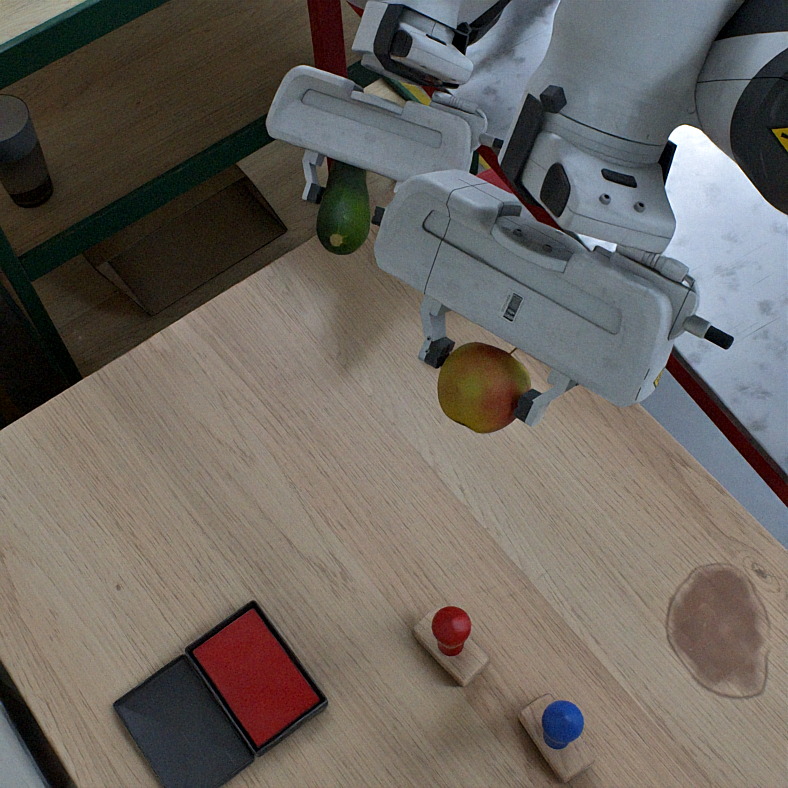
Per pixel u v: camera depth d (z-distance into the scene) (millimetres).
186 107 1761
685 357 1114
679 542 1003
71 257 1664
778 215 1194
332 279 1155
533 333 697
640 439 1054
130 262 2110
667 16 594
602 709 935
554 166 621
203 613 987
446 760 919
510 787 907
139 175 1697
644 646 959
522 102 655
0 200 1684
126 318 2054
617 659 954
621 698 939
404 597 988
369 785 912
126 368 1112
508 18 1350
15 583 1007
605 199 597
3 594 1003
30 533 1030
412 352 1109
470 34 1159
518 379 731
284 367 1106
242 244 2121
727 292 1149
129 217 1681
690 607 973
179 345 1123
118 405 1092
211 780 916
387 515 1026
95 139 1735
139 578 1005
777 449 1061
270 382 1098
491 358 727
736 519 1012
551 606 979
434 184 700
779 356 1110
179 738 933
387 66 1041
